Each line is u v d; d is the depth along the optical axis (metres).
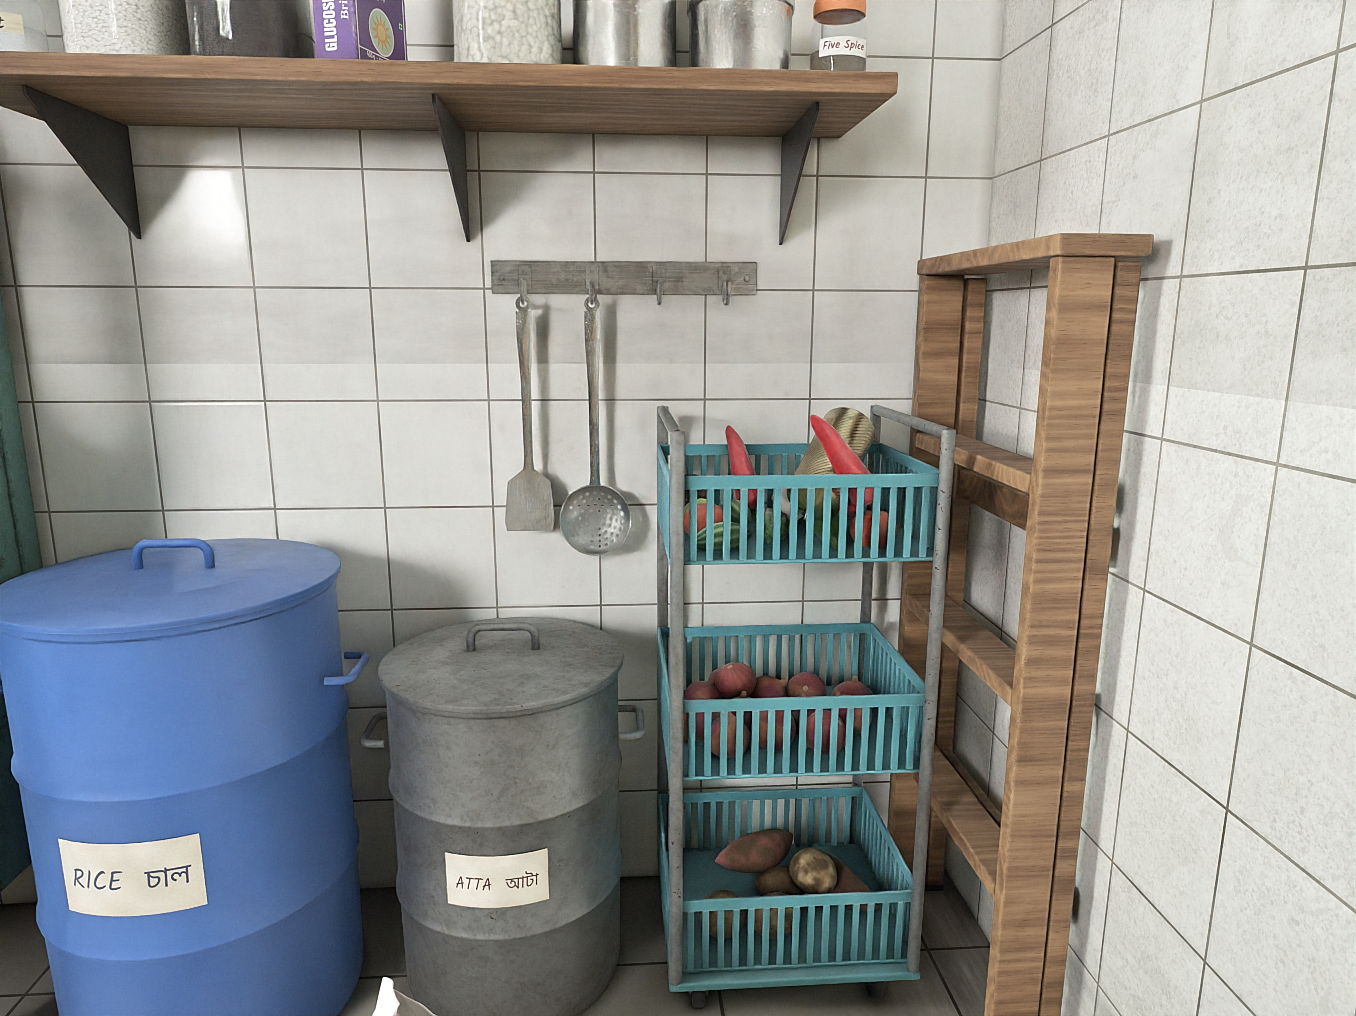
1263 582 0.717
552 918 1.053
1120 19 0.905
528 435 1.207
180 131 1.128
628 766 1.358
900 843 1.350
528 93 0.957
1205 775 0.790
